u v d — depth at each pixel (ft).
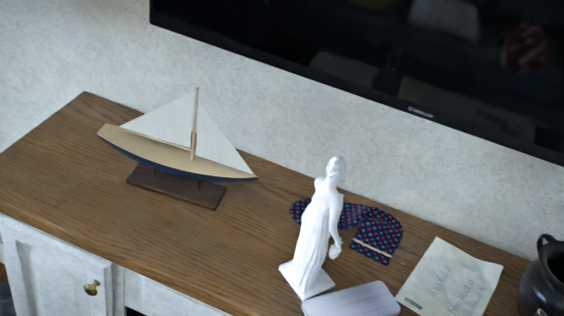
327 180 3.005
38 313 4.549
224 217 3.881
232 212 3.928
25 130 5.337
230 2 3.463
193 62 4.177
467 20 2.999
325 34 3.345
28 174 3.908
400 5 3.087
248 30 3.523
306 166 4.320
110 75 4.554
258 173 4.274
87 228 3.628
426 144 3.831
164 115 3.677
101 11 4.234
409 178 4.032
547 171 3.613
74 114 4.473
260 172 4.286
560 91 3.022
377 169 4.092
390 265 3.779
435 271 3.793
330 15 3.269
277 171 4.324
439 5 3.010
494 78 3.116
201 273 3.497
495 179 3.782
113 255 3.540
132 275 3.825
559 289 3.301
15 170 3.918
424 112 3.386
